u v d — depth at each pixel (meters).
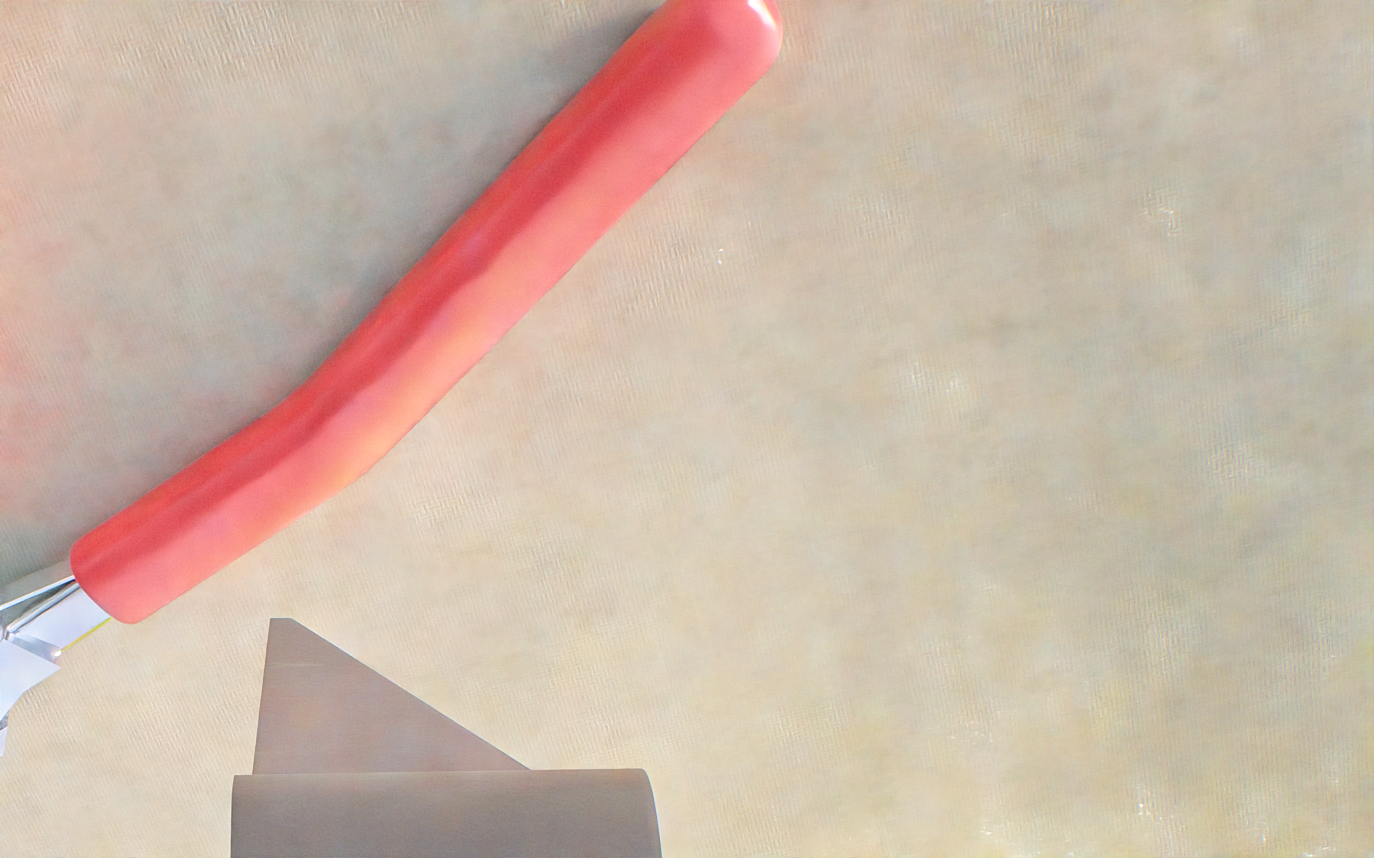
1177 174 0.257
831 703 0.304
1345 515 0.285
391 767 0.151
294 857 0.120
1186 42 0.248
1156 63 0.250
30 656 0.289
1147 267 0.265
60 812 0.316
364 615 0.295
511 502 0.285
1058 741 0.307
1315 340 0.270
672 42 0.241
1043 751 0.308
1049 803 0.314
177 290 0.267
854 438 0.279
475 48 0.249
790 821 0.316
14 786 0.313
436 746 0.155
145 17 0.247
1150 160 0.256
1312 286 0.266
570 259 0.256
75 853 0.321
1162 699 0.303
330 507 0.285
